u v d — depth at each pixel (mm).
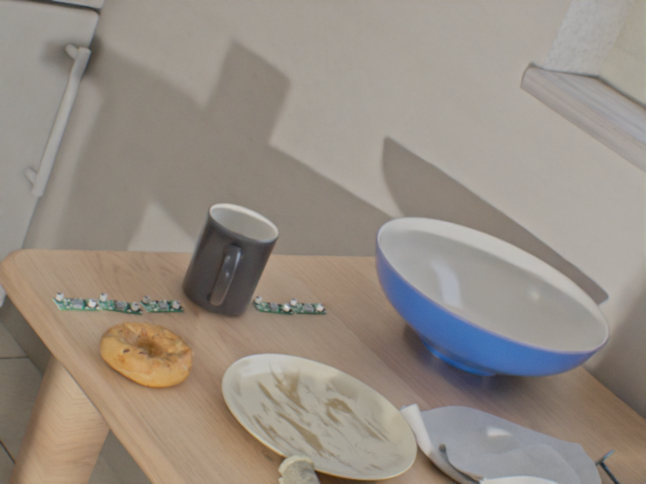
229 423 1308
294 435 1321
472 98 1925
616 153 1745
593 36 1870
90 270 1478
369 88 2076
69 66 2579
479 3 1924
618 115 1767
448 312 1489
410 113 2011
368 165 2070
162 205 2443
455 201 1939
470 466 1383
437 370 1578
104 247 2570
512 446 1447
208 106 2361
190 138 2393
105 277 1477
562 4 1819
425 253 1722
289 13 2218
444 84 1965
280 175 2215
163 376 1307
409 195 2005
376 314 1652
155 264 1550
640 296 1709
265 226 1527
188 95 2403
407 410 1388
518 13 1872
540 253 1825
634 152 1695
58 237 2687
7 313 2799
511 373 1532
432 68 1984
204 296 1488
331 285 1678
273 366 1409
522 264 1745
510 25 1881
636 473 1534
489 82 1904
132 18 2539
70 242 2655
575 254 1784
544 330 1689
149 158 2479
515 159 1864
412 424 1385
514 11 1878
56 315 1367
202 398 1330
